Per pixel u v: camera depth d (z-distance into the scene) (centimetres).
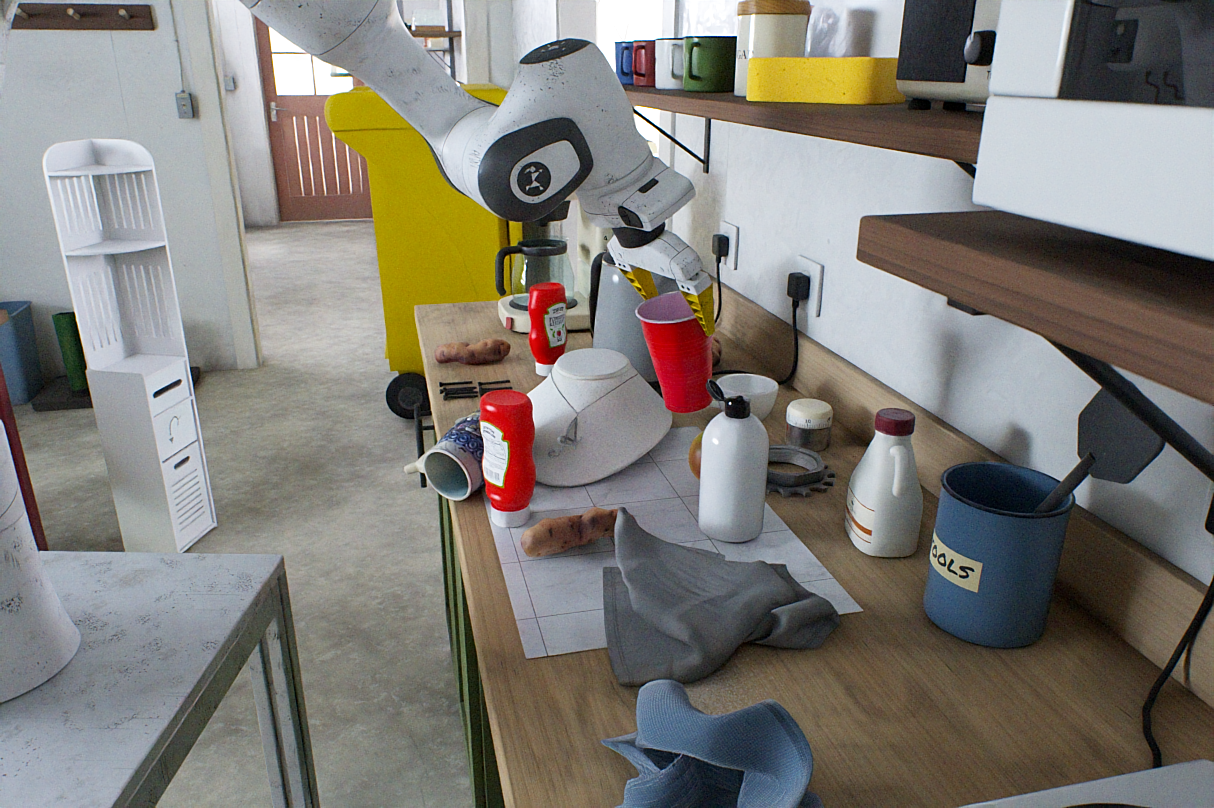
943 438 109.2
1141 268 35.4
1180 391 29.1
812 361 141.5
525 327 176.3
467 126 88.4
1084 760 69.8
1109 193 33.6
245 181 799.7
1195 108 30.0
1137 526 83.6
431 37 670.4
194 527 279.8
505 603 89.8
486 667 80.4
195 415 275.3
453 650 197.3
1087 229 34.9
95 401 256.5
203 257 416.5
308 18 71.1
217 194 407.2
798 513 107.7
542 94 82.7
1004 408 100.5
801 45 119.2
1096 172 34.2
